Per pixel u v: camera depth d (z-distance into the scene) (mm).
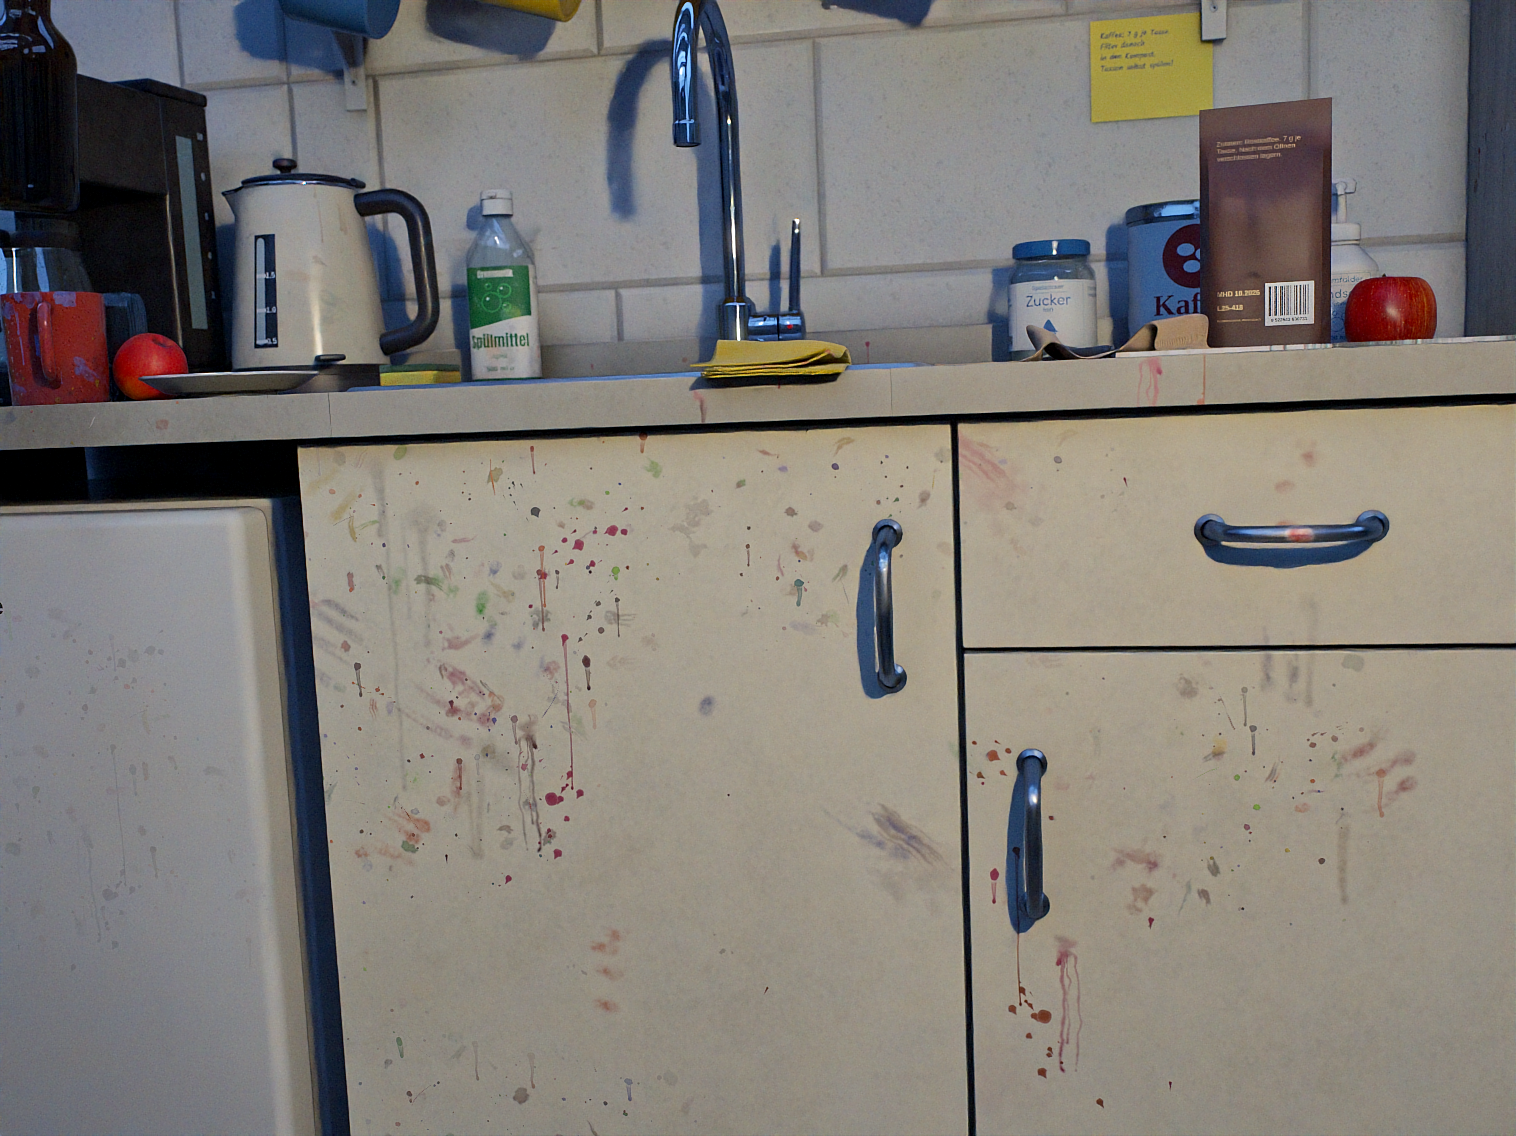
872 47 1527
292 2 1421
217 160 1675
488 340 1545
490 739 1065
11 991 1178
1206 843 980
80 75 1390
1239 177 1094
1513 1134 966
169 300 1532
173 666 1116
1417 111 1440
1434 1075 971
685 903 1053
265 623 1128
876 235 1550
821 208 1561
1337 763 958
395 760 1081
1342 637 947
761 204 1568
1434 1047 969
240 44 1653
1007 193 1521
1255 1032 989
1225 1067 996
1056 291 1376
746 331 1461
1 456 1586
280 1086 1147
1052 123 1504
